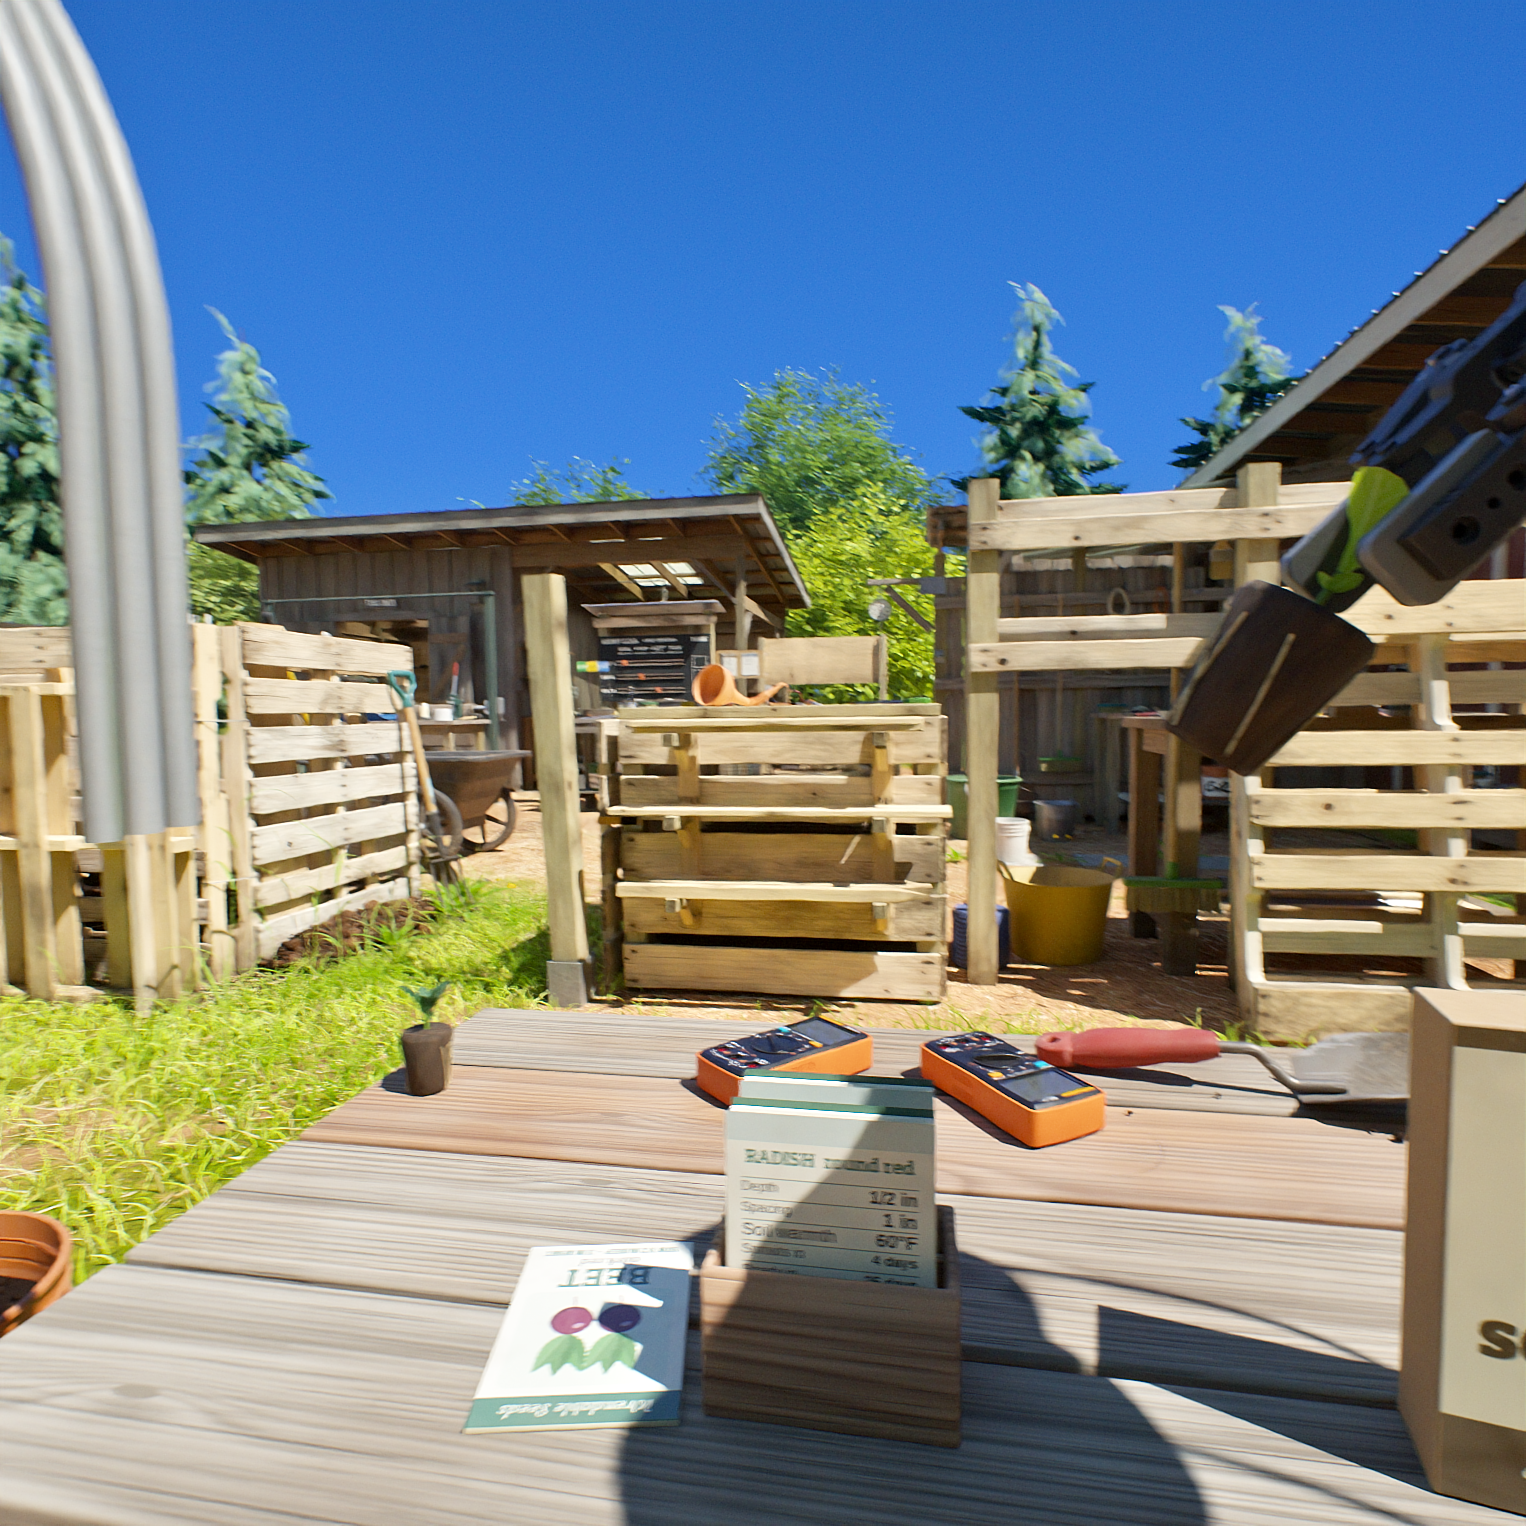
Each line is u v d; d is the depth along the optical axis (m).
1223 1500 0.304
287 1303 0.413
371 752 3.693
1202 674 0.236
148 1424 0.343
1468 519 0.200
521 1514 0.303
